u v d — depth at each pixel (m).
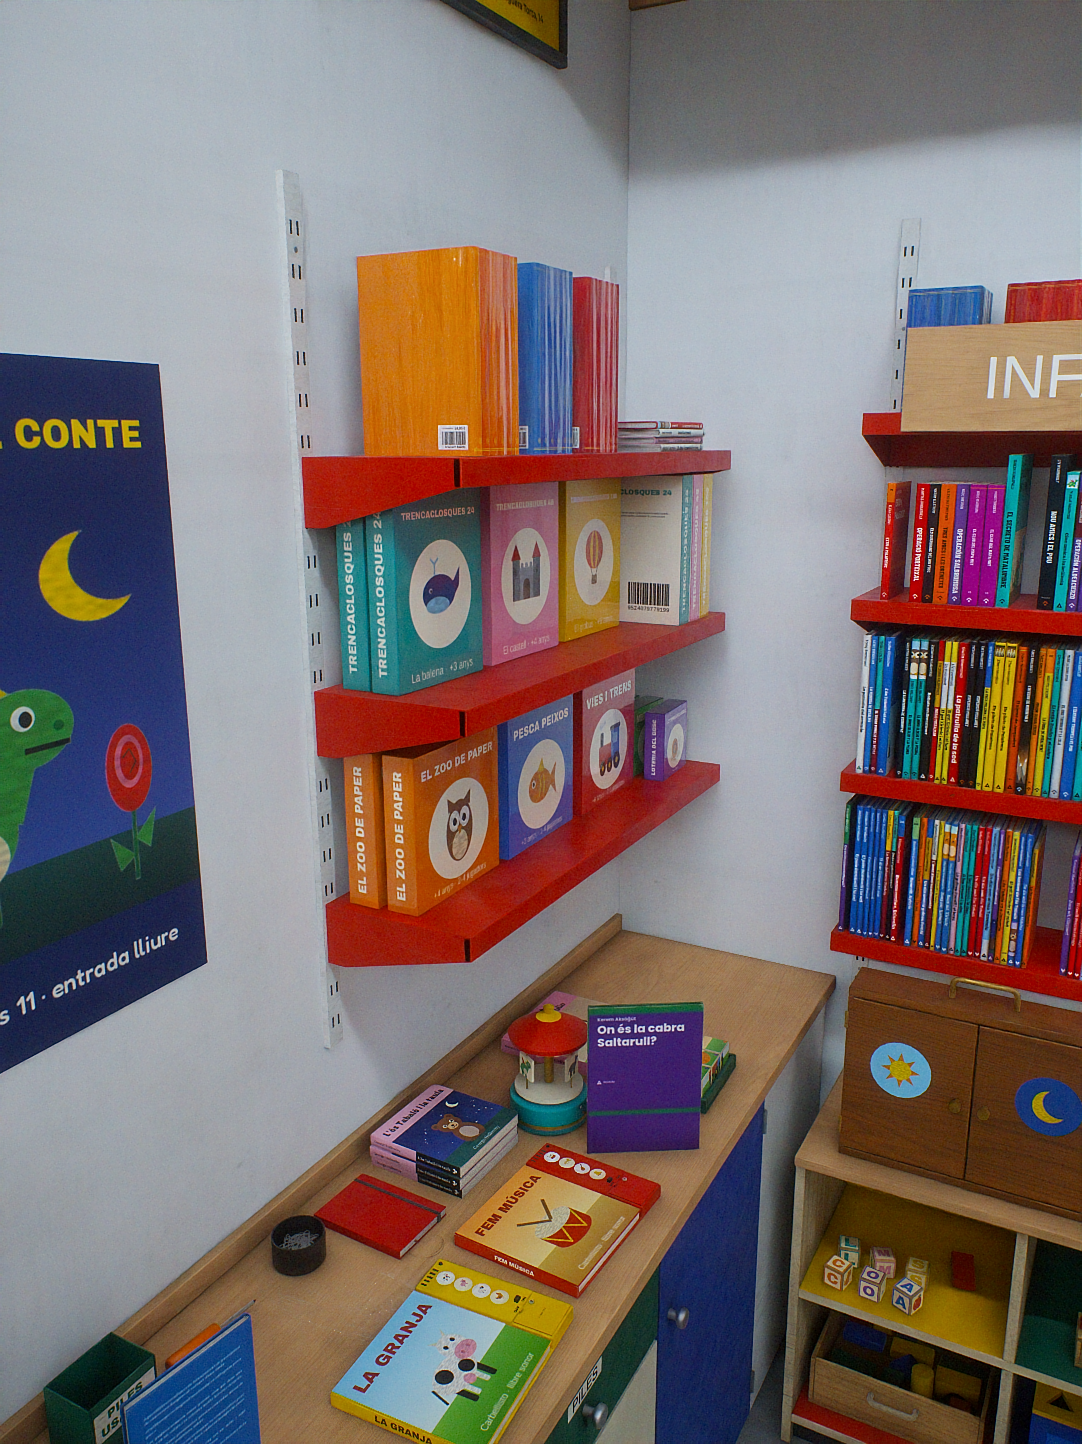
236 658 1.388
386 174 1.533
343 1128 1.695
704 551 2.080
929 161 1.907
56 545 1.143
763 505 2.167
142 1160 1.345
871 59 1.916
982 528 1.790
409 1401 1.251
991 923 1.919
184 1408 1.061
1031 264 1.868
